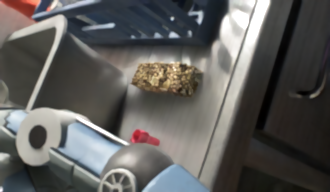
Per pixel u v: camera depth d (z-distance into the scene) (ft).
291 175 1.486
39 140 0.461
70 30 1.802
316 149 1.845
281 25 1.047
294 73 1.553
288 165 1.443
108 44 1.766
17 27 2.354
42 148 0.458
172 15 1.010
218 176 0.899
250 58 0.960
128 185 0.370
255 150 1.232
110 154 0.431
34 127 0.470
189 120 1.052
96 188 0.409
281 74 1.482
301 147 1.701
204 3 1.092
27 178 0.516
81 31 1.735
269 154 1.316
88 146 0.448
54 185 0.513
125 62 1.549
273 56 1.033
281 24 1.046
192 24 1.067
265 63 1.004
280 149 1.962
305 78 1.643
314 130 1.795
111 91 1.350
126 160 0.397
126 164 0.393
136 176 0.380
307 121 1.718
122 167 0.390
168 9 0.988
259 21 0.987
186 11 1.317
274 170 1.379
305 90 1.469
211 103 1.006
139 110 1.296
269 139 1.696
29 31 1.544
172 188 0.372
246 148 0.982
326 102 1.871
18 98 2.099
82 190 0.430
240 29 1.036
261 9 1.000
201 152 0.958
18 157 0.566
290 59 1.510
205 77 1.074
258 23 0.986
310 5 1.592
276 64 1.422
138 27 1.232
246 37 1.004
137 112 1.302
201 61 1.121
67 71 1.179
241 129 0.952
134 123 1.287
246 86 0.947
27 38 1.632
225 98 0.985
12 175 0.531
